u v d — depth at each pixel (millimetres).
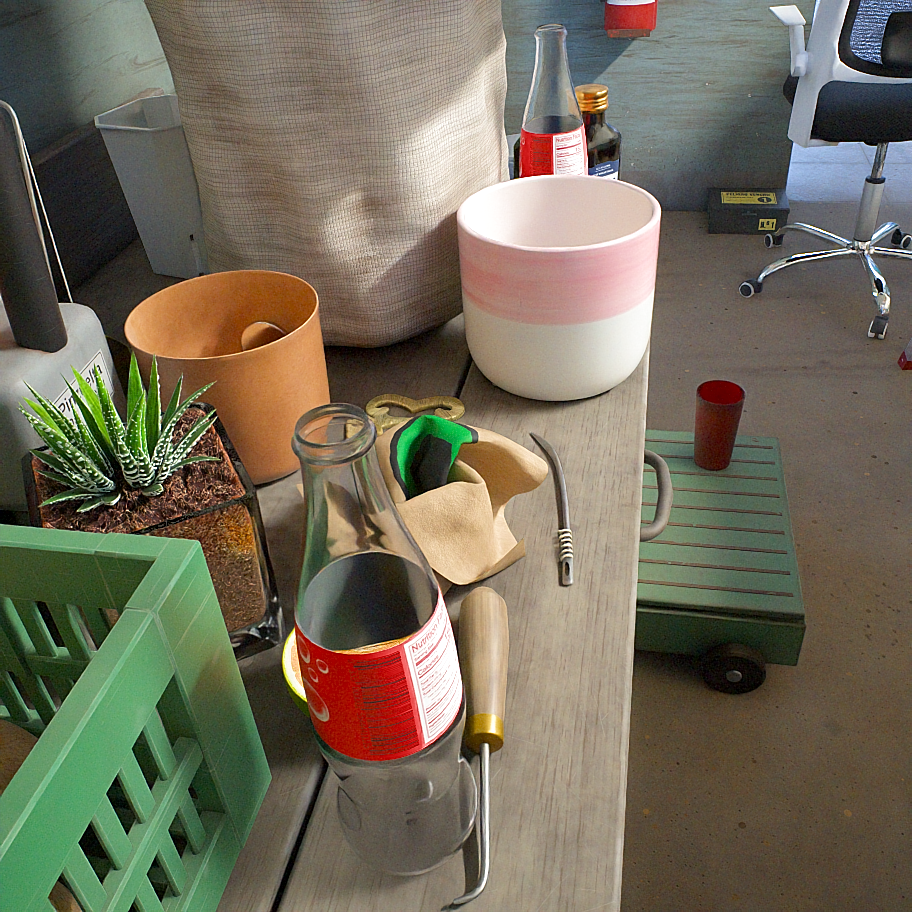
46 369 477
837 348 2332
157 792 315
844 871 1228
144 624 289
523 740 422
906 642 1541
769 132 2924
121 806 402
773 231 2918
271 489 589
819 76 2153
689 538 1539
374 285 662
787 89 2471
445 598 500
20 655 368
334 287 664
